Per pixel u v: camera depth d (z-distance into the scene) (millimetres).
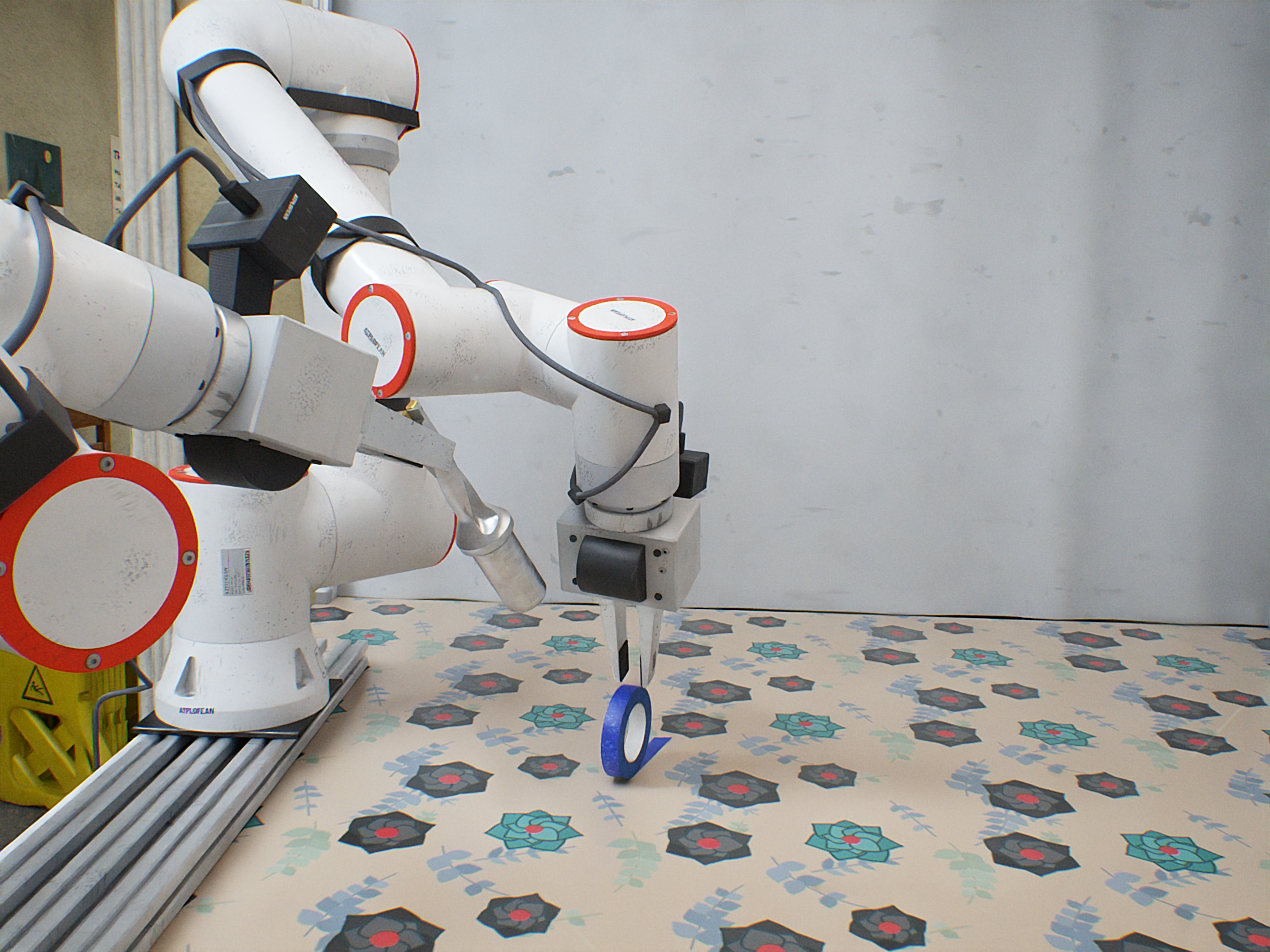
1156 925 758
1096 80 1426
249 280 590
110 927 671
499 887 780
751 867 820
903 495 1504
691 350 1479
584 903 763
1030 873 824
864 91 1432
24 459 372
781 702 1169
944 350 1478
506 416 1490
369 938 713
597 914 749
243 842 833
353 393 603
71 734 2688
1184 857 857
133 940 667
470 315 791
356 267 798
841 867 824
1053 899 788
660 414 792
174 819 839
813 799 938
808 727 1101
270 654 966
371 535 1034
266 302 599
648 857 830
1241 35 1417
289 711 970
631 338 768
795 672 1268
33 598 384
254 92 890
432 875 793
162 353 527
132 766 899
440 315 770
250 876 784
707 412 1493
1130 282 1471
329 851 823
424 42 1429
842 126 1441
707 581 1528
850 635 1422
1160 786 987
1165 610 1529
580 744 1040
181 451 1997
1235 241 1456
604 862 820
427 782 947
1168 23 1421
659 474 828
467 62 1432
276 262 582
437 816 885
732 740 1061
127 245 1947
